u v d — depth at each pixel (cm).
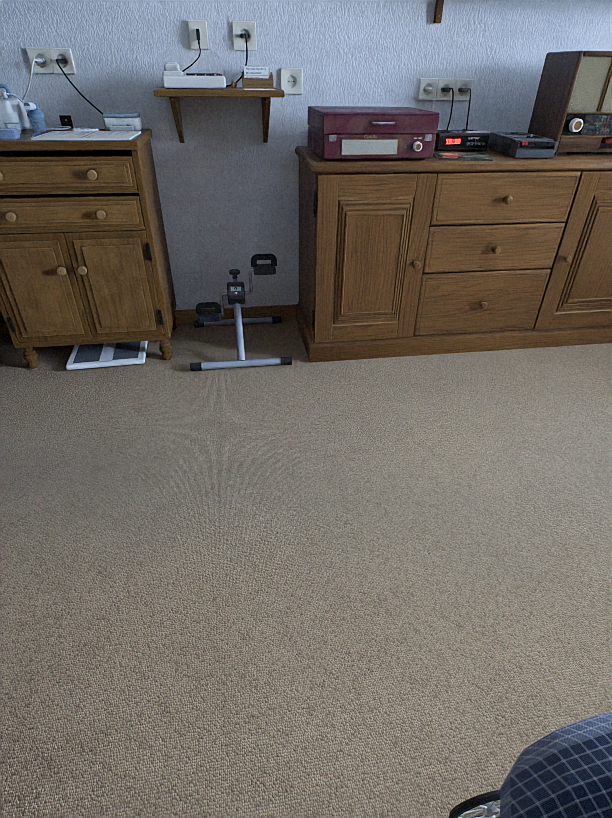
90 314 180.9
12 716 89.1
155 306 182.9
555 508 133.4
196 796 79.6
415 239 174.2
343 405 173.2
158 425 162.1
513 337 206.4
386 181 161.2
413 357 203.0
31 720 88.6
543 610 108.0
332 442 155.9
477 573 115.8
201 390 180.1
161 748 85.2
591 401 177.4
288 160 194.2
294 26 170.0
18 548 120.1
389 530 126.3
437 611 107.5
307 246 187.7
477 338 203.9
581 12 180.5
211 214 201.5
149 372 190.3
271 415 167.6
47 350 204.0
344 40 174.5
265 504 133.3
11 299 173.0
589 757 50.1
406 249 176.2
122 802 78.8
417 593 111.1
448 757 84.6
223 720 89.0
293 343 212.0
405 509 132.4
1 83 161.2
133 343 204.5
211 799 79.3
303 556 119.2
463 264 182.6
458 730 88.1
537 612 107.6
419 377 189.8
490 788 81.0
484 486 140.2
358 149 155.9
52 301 175.2
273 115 184.5
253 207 202.4
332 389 181.8
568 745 52.3
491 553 120.7
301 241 203.0
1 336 214.0
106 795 79.6
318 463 147.5
